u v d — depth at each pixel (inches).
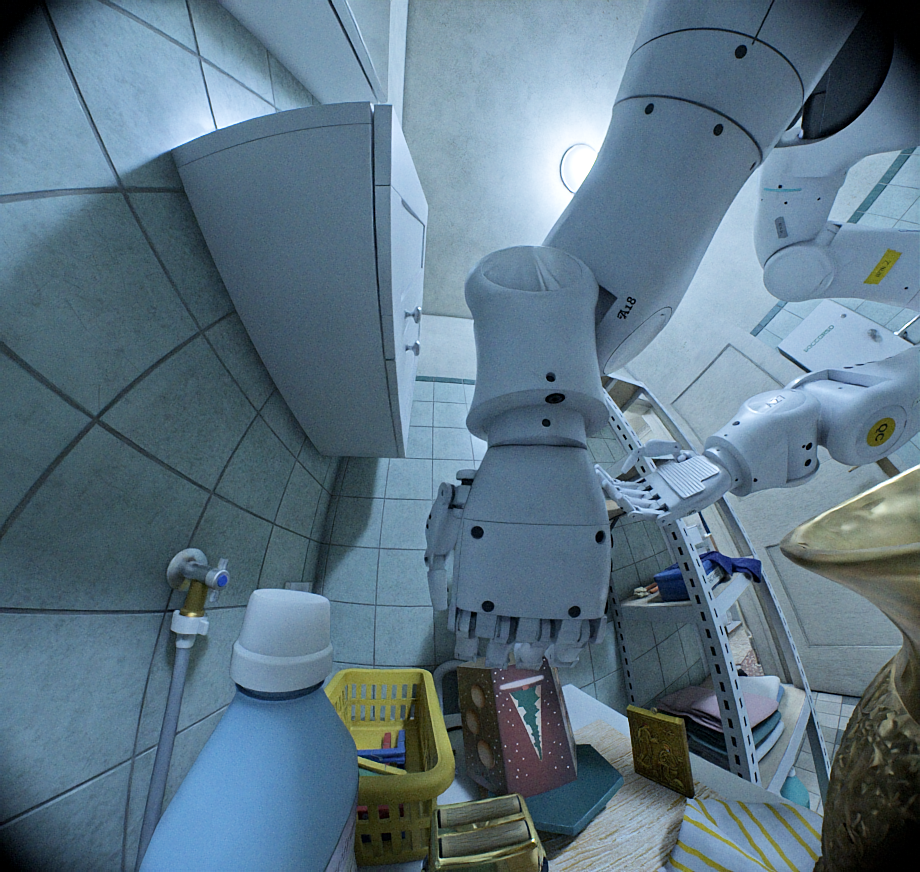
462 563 3.23
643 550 21.50
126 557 2.45
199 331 5.17
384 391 13.19
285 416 12.99
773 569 14.53
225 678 4.48
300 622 2.47
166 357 3.98
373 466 24.89
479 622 2.91
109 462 2.32
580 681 12.21
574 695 8.19
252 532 9.24
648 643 13.88
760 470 3.49
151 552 3.36
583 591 2.56
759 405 3.75
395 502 22.53
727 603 7.53
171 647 2.90
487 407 3.44
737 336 22.47
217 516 6.84
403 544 19.86
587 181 2.09
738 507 24.24
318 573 16.44
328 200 4.38
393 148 3.44
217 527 6.75
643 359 55.52
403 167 4.98
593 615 2.43
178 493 4.86
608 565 2.60
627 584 18.60
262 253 5.24
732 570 10.02
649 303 2.66
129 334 2.45
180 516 4.84
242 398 8.57
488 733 4.39
